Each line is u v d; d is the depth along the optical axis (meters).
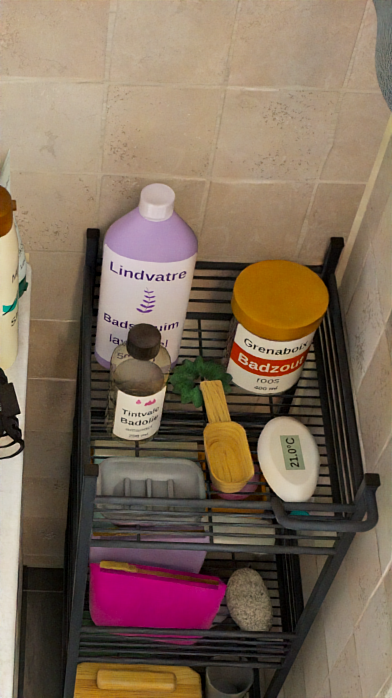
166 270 1.087
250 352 1.200
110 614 1.305
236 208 1.154
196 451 1.173
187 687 1.507
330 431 1.186
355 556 1.135
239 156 1.099
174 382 1.204
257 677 1.529
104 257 1.105
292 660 1.317
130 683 1.489
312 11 0.968
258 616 1.337
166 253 1.072
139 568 1.264
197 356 1.216
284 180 1.124
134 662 1.333
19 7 0.973
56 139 1.088
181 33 0.989
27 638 1.707
